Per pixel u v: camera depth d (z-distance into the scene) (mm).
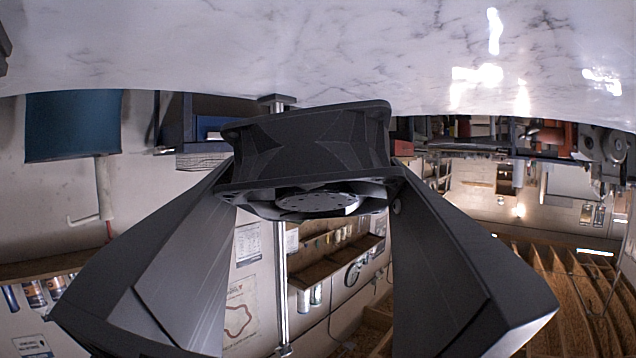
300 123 71
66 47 128
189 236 63
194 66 261
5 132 485
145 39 168
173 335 51
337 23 174
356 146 68
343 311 2627
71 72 181
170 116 1097
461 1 107
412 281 69
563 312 1870
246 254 1535
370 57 247
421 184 72
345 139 69
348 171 63
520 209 4177
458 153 3125
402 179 63
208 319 72
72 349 712
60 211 738
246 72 305
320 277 1770
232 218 95
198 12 144
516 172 1566
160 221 58
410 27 164
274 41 212
